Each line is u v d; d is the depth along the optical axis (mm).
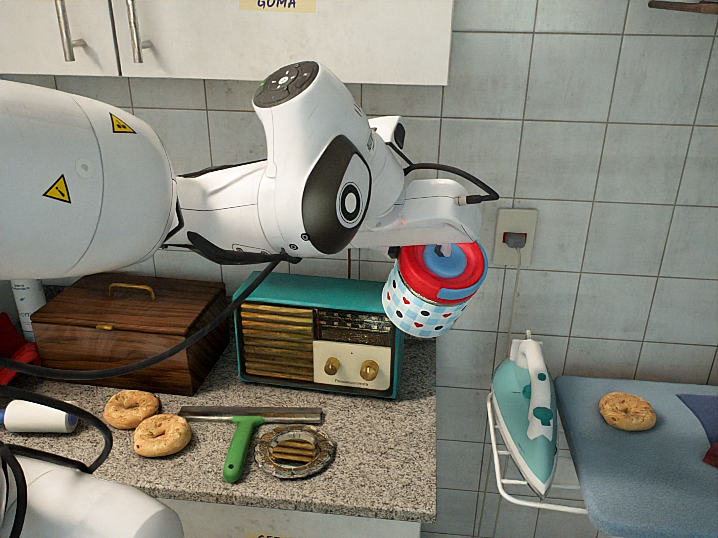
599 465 983
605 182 1165
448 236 713
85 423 1062
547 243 1227
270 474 956
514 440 1019
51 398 403
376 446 1017
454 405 1412
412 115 1153
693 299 1242
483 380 1376
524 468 979
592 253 1226
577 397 1147
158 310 1141
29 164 300
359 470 966
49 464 546
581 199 1184
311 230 536
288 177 537
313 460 974
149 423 1019
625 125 1119
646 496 924
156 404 1076
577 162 1156
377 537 951
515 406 1045
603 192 1173
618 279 1242
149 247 383
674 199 1164
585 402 1133
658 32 1051
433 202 676
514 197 1196
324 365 1125
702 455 1007
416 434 1046
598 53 1074
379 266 1288
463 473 1491
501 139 1153
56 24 831
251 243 573
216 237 584
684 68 1069
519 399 1048
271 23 800
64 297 1184
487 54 1095
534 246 1233
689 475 965
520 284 1270
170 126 1213
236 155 1223
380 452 1004
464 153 1172
